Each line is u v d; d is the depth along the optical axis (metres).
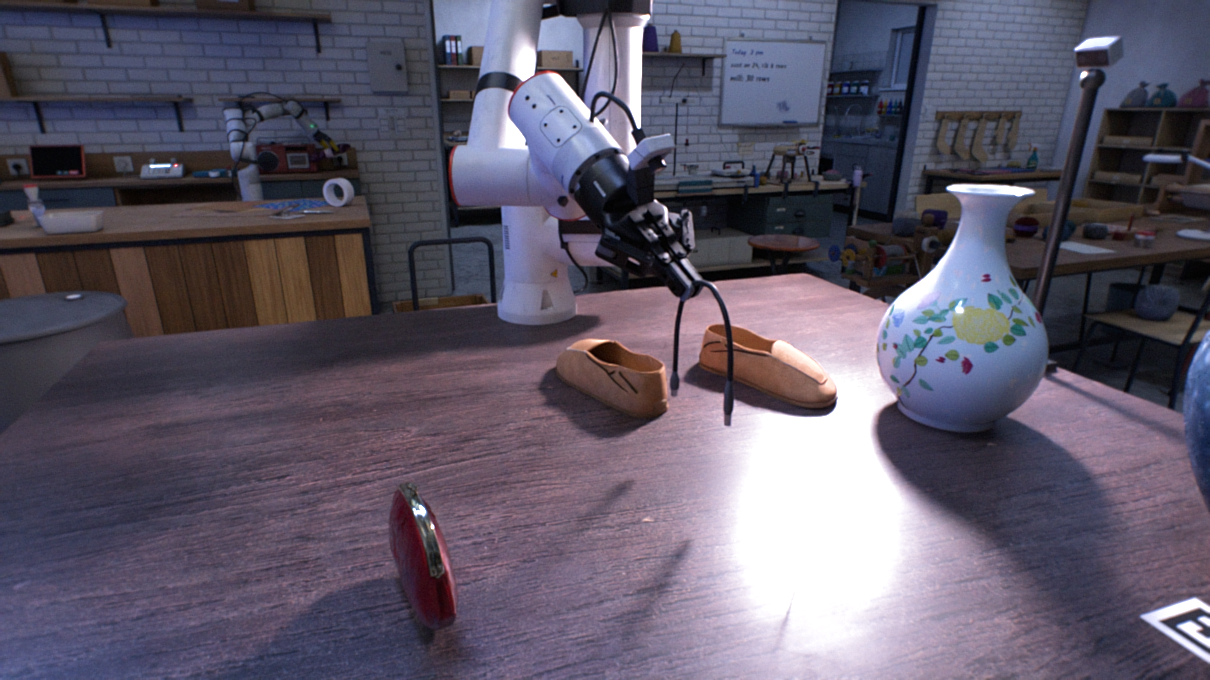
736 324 1.158
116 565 0.553
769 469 0.698
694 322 1.169
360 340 1.080
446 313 1.219
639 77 1.047
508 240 1.140
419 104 4.154
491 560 0.559
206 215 2.374
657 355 1.015
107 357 1.007
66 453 0.730
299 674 0.447
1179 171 5.270
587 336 1.098
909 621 0.493
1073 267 2.385
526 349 1.040
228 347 1.048
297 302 2.346
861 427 0.789
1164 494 0.653
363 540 0.584
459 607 0.506
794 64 4.957
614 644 0.472
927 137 5.631
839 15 8.612
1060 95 6.005
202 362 0.987
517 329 1.132
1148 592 0.522
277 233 2.245
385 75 3.965
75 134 3.600
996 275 0.729
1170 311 2.620
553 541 0.583
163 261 2.161
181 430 0.781
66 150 3.450
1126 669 0.451
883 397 0.870
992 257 0.730
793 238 3.467
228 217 2.346
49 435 0.770
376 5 3.897
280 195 3.739
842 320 1.180
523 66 0.904
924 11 5.372
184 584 0.531
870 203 7.628
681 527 0.602
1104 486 0.667
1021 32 5.623
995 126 5.855
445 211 4.468
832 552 0.569
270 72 3.820
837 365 0.976
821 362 0.988
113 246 2.092
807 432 0.777
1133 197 5.603
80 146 3.465
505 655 0.462
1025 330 0.713
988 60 5.594
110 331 1.843
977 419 0.752
